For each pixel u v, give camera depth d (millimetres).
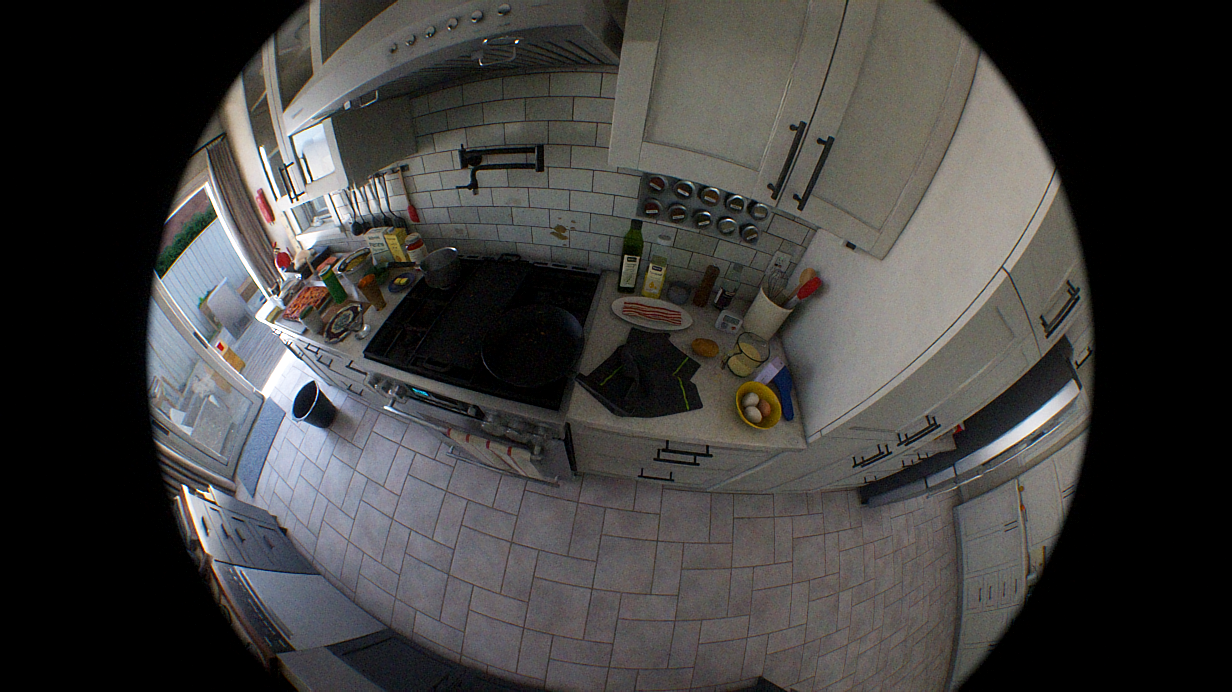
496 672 621
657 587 1043
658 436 655
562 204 808
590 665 738
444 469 1262
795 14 125
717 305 926
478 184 749
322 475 977
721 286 876
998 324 174
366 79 140
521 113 554
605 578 1055
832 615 839
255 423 886
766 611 932
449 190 762
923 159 212
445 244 968
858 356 511
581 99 522
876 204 345
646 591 1026
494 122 571
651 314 861
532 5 119
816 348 693
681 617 938
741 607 962
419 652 502
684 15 182
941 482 709
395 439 1290
